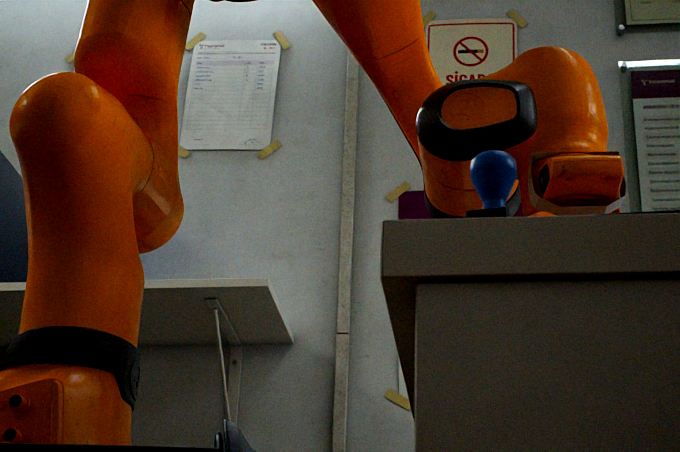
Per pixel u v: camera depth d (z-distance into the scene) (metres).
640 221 0.754
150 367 2.527
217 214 2.669
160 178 1.230
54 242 1.127
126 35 1.230
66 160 1.114
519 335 0.738
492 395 0.724
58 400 1.041
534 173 1.095
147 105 1.256
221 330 2.453
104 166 1.132
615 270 0.742
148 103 1.256
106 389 1.082
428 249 0.764
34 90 1.129
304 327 2.524
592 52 2.735
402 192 2.634
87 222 1.127
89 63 1.246
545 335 0.736
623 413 0.709
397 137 2.700
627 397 0.713
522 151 1.119
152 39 1.239
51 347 1.079
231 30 2.887
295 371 2.483
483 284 0.756
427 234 0.768
